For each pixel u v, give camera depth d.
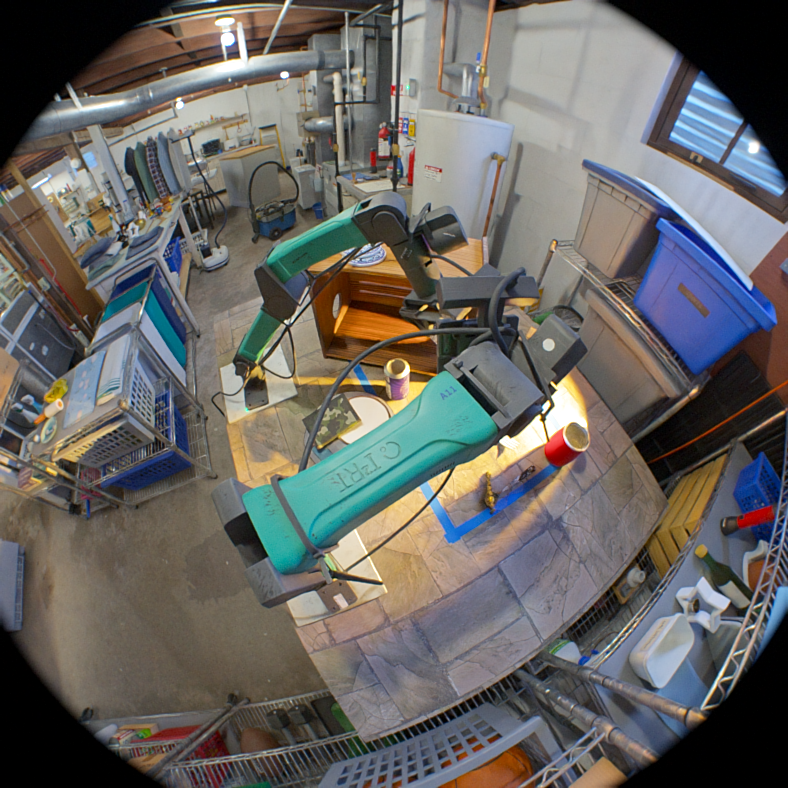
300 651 0.997
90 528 1.145
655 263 0.624
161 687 0.715
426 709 0.369
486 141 0.950
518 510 0.626
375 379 0.820
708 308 0.495
